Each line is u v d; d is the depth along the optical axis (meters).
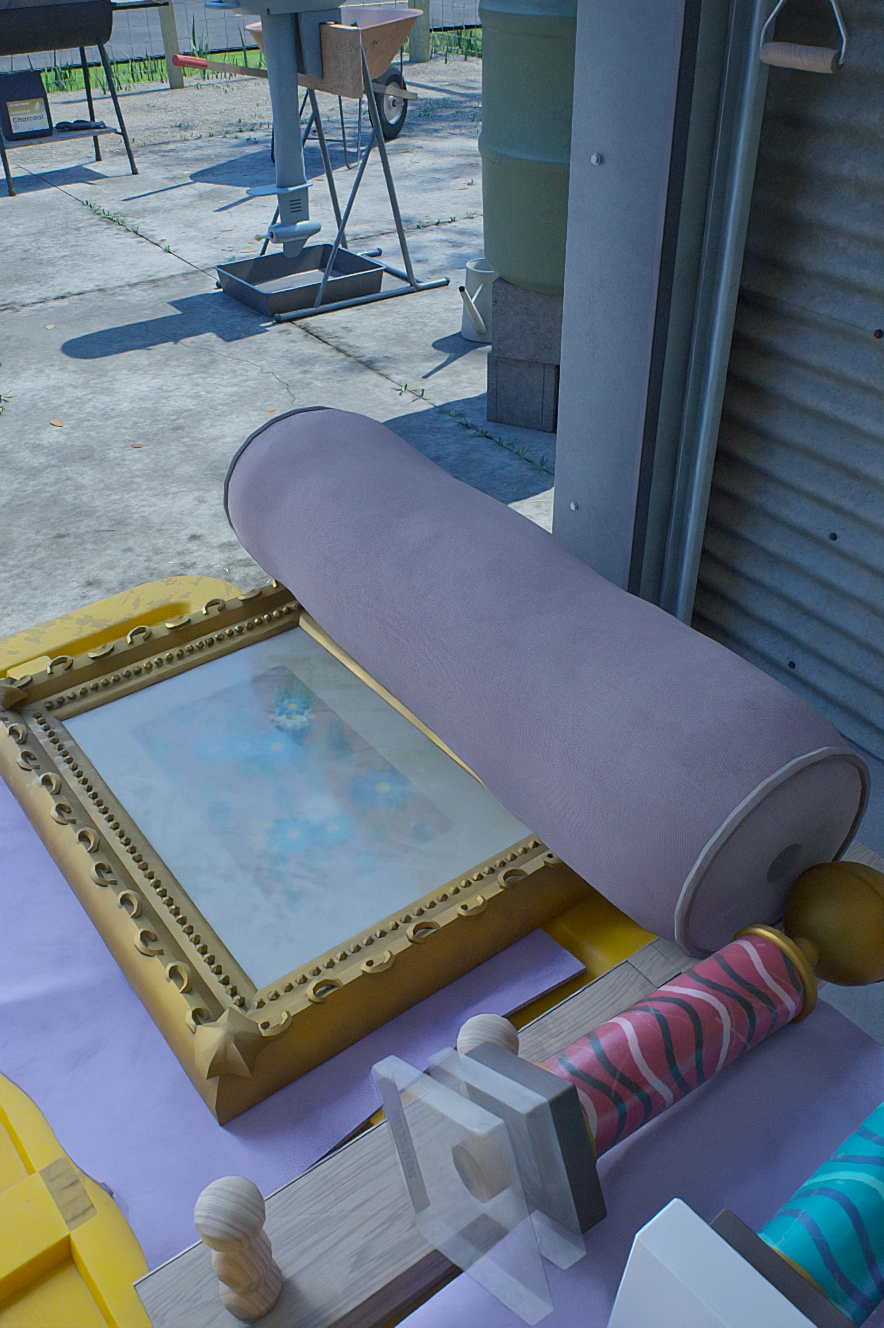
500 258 2.638
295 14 3.443
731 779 0.494
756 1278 0.325
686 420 1.781
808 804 0.507
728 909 0.513
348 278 3.746
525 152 2.421
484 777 0.608
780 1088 0.465
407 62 8.874
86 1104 0.533
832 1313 0.326
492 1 2.335
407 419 2.968
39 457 2.819
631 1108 0.420
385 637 0.659
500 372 2.850
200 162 5.776
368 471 0.732
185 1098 0.534
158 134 6.484
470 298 3.210
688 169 1.566
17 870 0.659
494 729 0.583
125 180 5.464
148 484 2.680
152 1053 0.557
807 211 1.557
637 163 1.597
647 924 0.532
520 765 0.573
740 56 1.469
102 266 4.223
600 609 0.593
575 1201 0.394
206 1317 0.437
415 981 0.566
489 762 0.594
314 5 3.320
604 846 0.525
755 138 1.490
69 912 0.630
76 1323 0.461
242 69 5.268
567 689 0.558
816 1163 0.438
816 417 1.692
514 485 2.639
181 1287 0.447
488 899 0.596
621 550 1.955
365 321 3.628
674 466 1.879
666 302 1.677
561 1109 0.391
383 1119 0.528
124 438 2.904
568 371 1.905
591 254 1.750
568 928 0.624
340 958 0.577
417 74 8.298
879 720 1.777
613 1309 0.361
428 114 6.739
